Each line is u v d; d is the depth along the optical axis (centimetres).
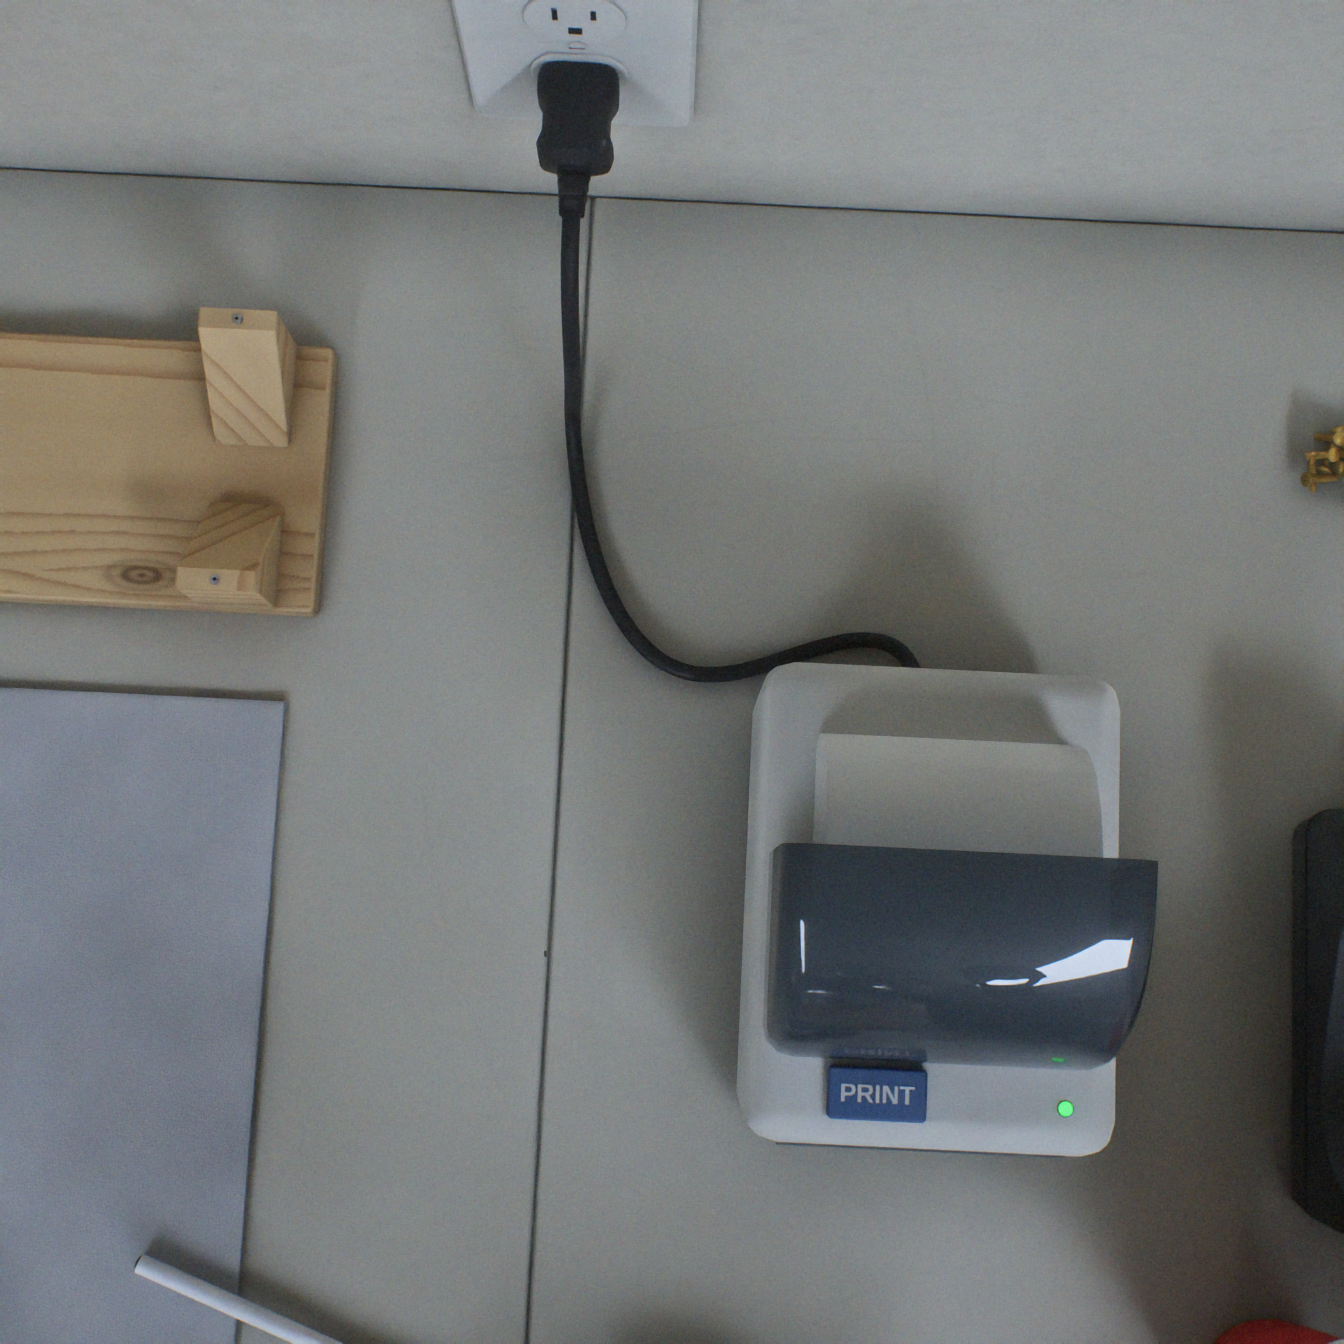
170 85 69.1
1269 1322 69.2
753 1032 64.5
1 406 74.6
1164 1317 70.9
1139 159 71.4
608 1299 70.9
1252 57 63.0
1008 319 76.6
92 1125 71.4
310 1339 69.7
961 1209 71.4
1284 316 76.6
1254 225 77.1
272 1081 72.0
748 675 73.8
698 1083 72.1
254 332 71.0
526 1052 72.2
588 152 64.0
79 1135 71.3
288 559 73.7
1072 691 65.9
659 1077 72.1
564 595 74.8
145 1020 71.9
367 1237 71.2
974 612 74.8
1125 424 75.9
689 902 73.1
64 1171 71.1
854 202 76.8
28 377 74.7
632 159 73.6
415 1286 70.9
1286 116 67.2
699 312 76.5
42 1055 71.7
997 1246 71.2
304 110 70.6
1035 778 61.1
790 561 75.0
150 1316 70.4
